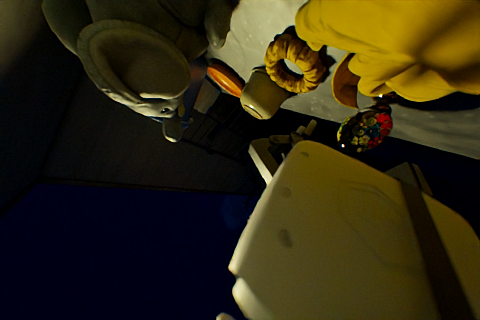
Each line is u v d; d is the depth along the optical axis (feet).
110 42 0.356
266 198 0.207
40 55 1.698
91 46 0.334
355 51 0.315
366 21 0.210
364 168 0.254
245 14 0.549
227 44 0.843
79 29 0.489
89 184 3.881
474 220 6.450
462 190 4.809
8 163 2.075
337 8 0.229
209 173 6.587
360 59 0.334
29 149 2.408
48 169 3.284
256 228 0.172
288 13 0.441
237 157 7.204
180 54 0.514
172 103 0.696
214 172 6.758
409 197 0.210
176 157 5.117
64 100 2.732
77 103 3.019
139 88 0.513
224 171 7.168
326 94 0.706
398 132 0.641
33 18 1.405
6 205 2.535
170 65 0.516
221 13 0.499
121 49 0.392
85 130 3.313
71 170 3.541
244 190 9.477
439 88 0.295
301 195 0.196
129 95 0.466
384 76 0.332
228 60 1.048
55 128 2.927
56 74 2.142
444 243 0.172
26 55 1.525
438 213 0.205
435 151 3.867
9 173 2.207
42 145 2.756
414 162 5.017
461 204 5.788
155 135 4.295
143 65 0.470
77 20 0.481
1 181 2.118
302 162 0.248
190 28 0.533
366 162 8.084
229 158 6.703
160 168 4.966
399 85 0.347
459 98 0.373
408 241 0.168
